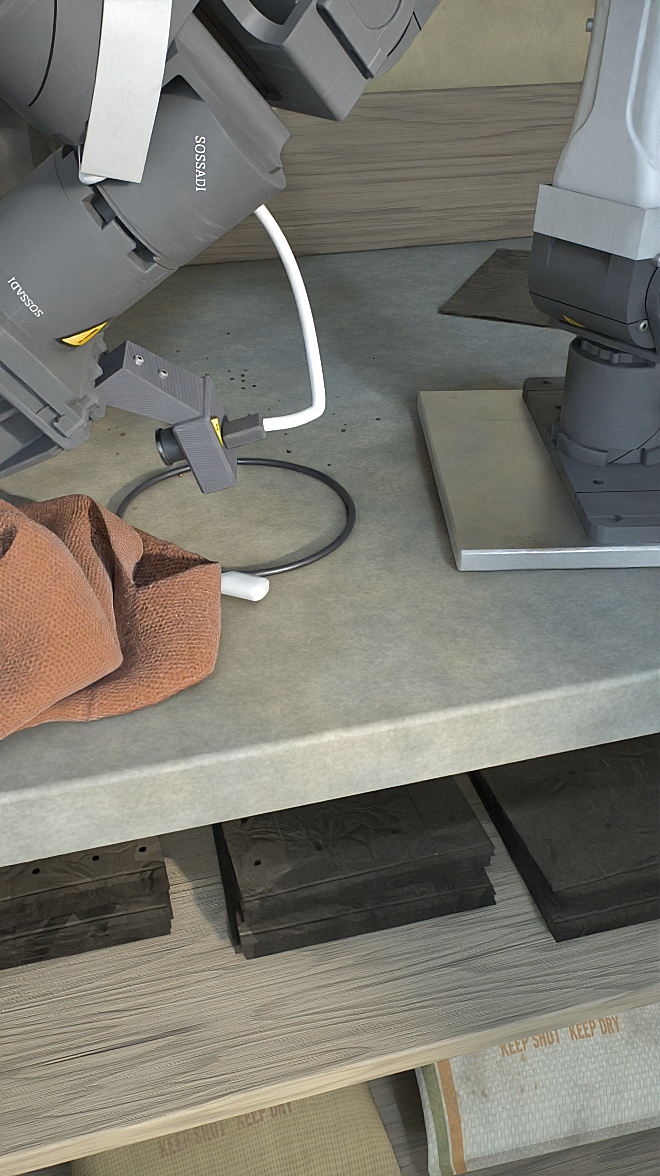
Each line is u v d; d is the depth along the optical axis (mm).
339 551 570
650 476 590
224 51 348
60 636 440
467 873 810
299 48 338
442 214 1033
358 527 591
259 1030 718
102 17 306
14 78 312
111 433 693
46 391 390
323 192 990
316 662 489
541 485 603
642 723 497
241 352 812
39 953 761
